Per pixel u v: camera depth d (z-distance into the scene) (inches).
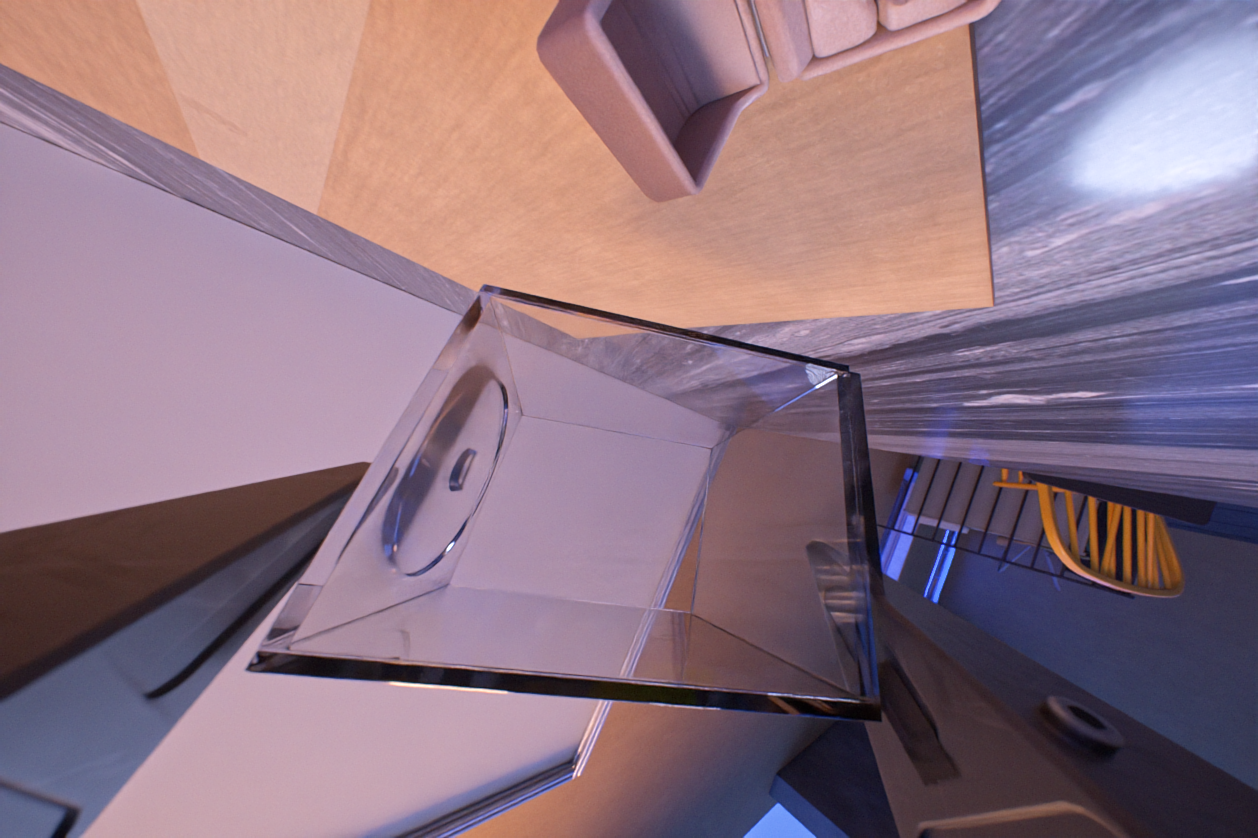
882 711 2.05
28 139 9.03
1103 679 177.05
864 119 3.48
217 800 14.01
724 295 7.66
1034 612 198.63
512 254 8.37
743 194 4.80
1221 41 2.50
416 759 18.77
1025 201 4.00
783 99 3.50
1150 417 8.36
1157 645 171.28
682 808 65.80
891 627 2.18
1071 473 15.40
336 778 16.54
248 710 14.04
